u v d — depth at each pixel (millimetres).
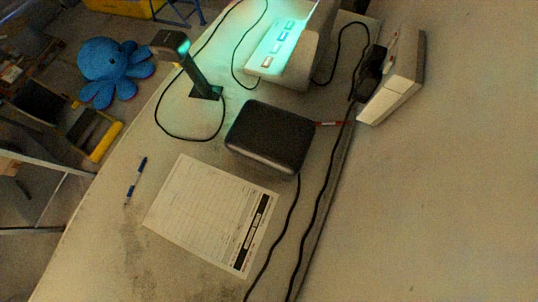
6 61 1666
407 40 234
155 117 504
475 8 144
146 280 361
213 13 2097
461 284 82
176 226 402
